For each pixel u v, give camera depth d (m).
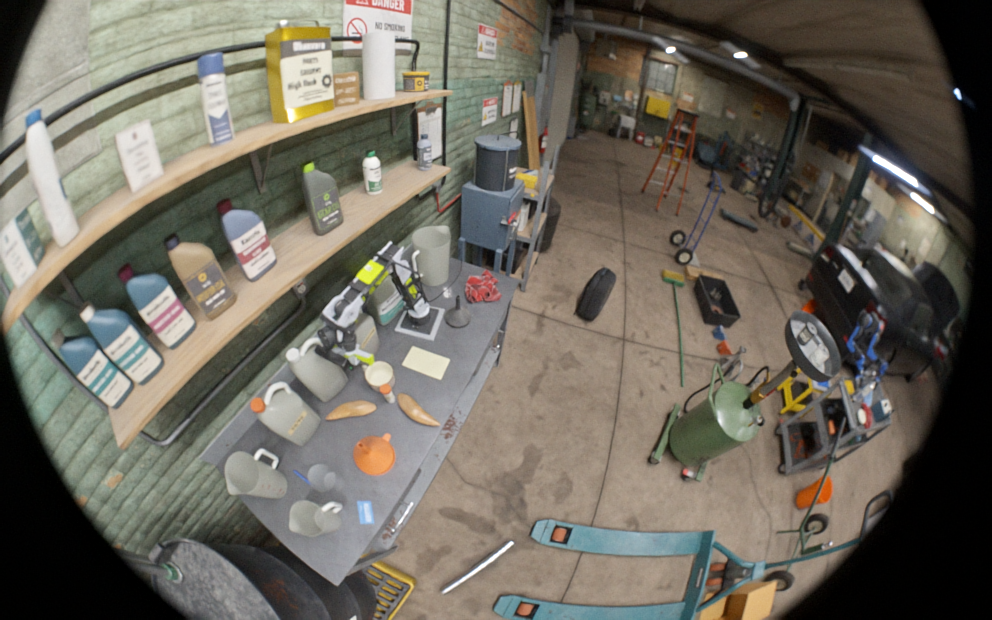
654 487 1.013
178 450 0.306
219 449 0.452
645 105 8.513
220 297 0.445
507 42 2.040
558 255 3.101
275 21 0.488
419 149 1.169
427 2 1.027
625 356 1.959
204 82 0.321
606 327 2.231
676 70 7.459
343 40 0.686
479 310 1.274
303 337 0.918
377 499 0.534
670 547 0.576
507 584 0.590
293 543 0.309
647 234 3.612
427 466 1.088
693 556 0.473
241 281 0.553
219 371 0.546
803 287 2.192
